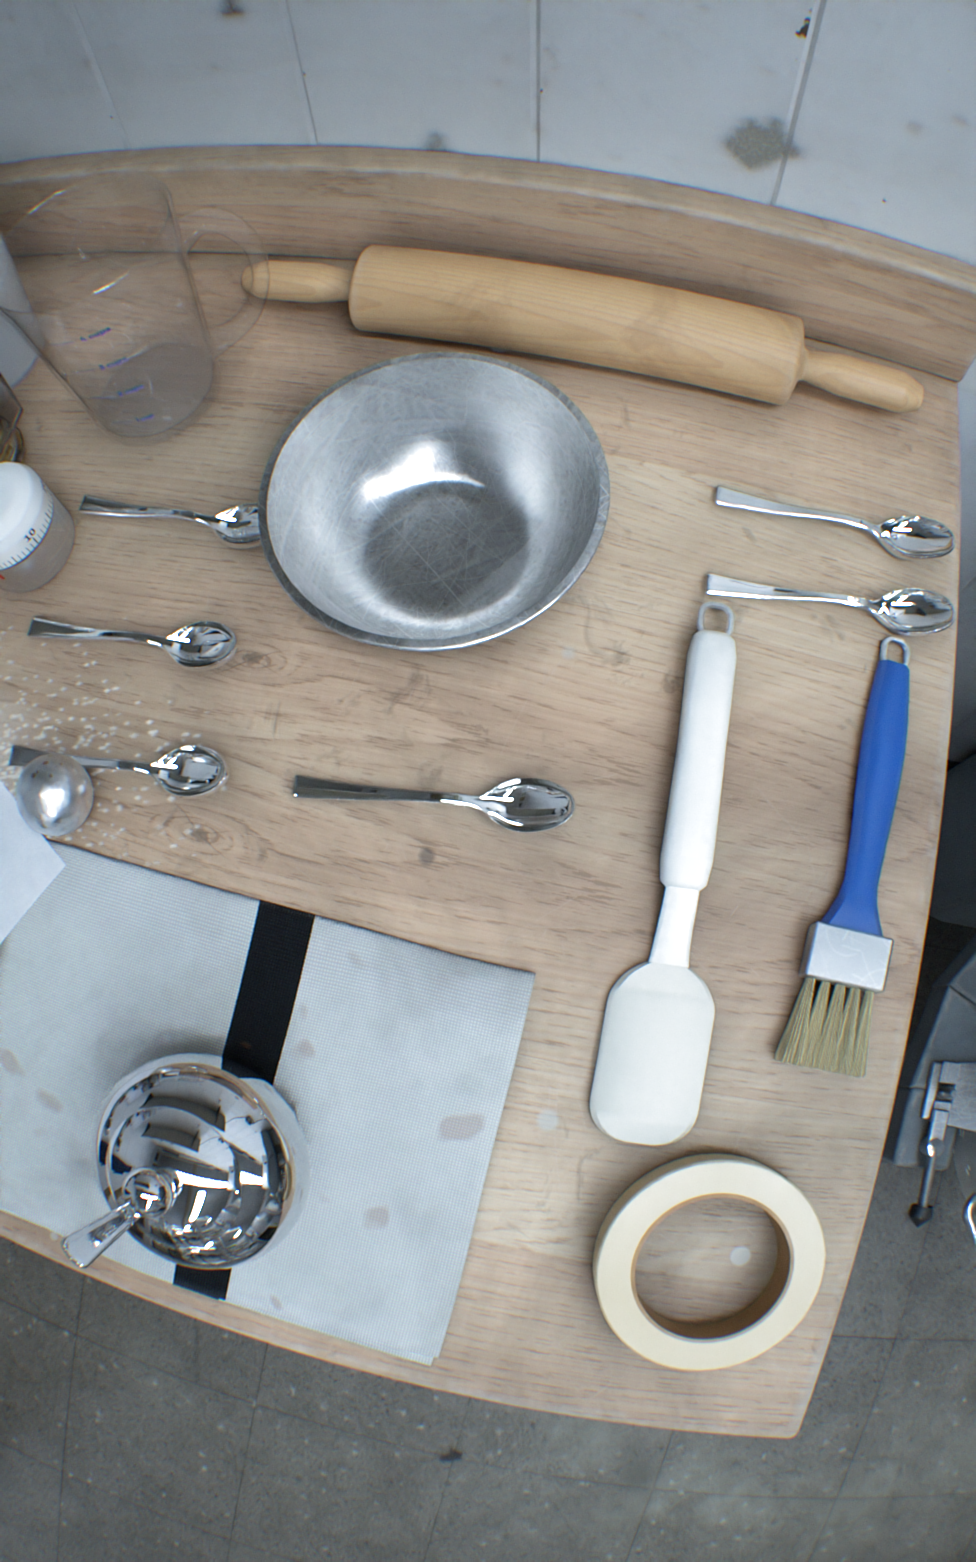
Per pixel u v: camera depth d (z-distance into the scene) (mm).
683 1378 397
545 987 450
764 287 511
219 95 451
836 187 443
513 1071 440
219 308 560
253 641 497
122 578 509
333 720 485
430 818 472
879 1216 1208
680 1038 436
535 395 465
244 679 492
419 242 538
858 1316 1167
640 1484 1102
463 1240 415
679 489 517
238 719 486
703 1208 421
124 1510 1075
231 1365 1159
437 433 504
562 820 455
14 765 477
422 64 418
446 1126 430
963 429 616
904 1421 1112
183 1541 1062
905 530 505
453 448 510
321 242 551
